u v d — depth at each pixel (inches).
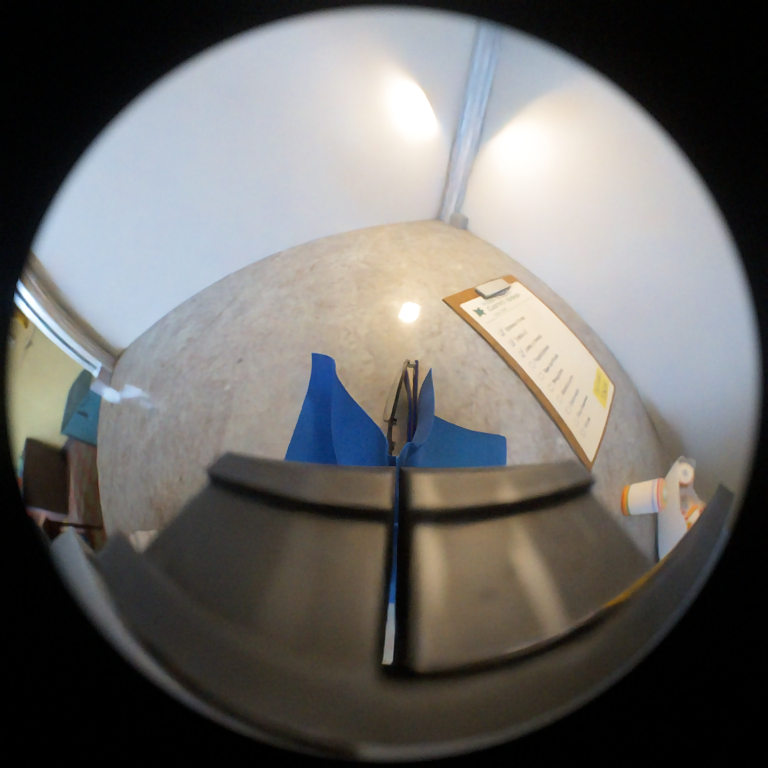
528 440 7.06
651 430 7.47
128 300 6.15
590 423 7.37
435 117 7.17
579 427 7.24
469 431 7.07
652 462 6.16
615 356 10.55
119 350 7.25
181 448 5.75
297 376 7.75
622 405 8.34
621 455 6.63
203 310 9.47
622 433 7.32
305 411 7.05
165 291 8.28
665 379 6.22
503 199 12.10
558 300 12.82
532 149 6.48
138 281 6.09
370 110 5.77
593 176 4.45
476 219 15.83
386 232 14.78
